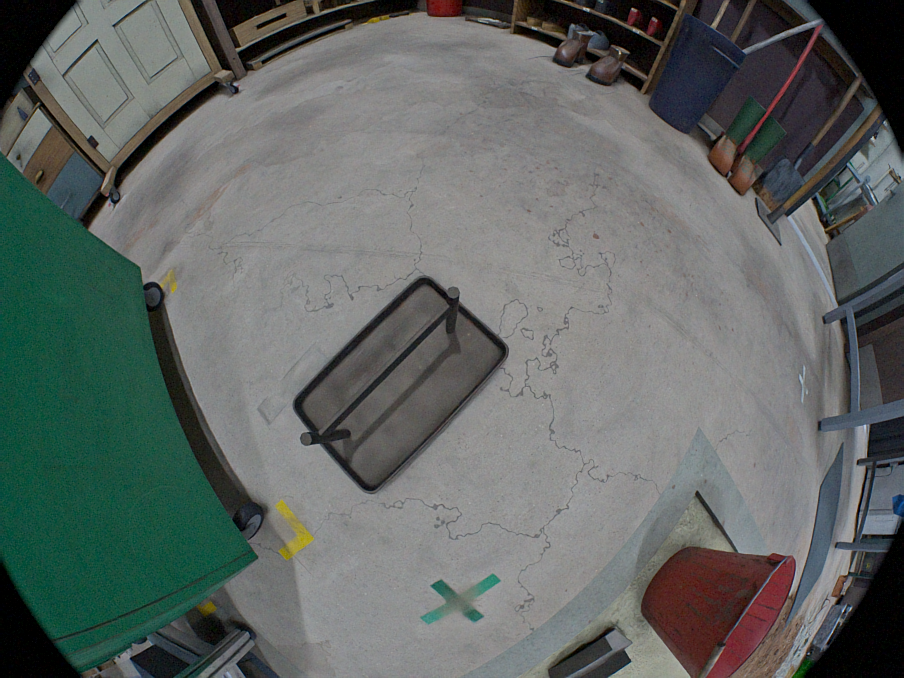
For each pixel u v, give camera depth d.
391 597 0.334
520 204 0.547
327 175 0.582
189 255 0.531
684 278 0.504
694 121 0.652
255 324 0.472
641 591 0.324
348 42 0.984
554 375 0.444
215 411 0.422
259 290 0.493
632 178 0.595
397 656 0.287
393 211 0.541
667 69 0.550
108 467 0.134
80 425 0.118
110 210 0.681
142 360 0.298
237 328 0.470
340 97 0.717
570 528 0.368
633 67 0.788
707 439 0.396
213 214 0.568
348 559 0.355
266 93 0.802
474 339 0.457
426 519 0.380
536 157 0.598
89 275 0.214
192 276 0.511
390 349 0.453
